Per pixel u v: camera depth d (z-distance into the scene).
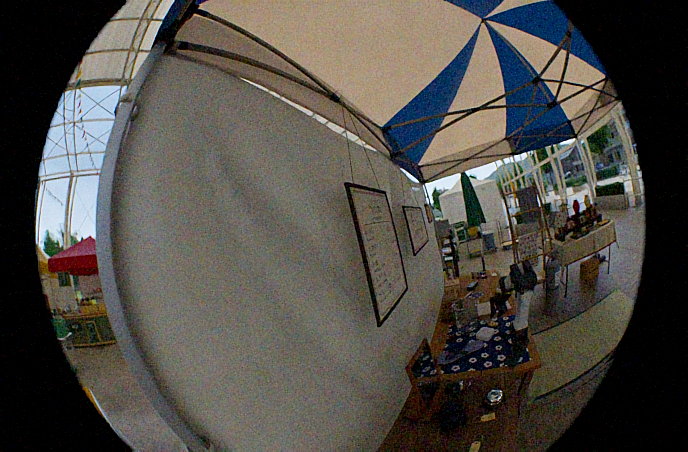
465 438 0.191
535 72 0.805
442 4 0.490
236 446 0.139
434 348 0.812
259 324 0.320
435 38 0.723
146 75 0.136
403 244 1.147
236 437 0.155
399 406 0.682
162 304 0.177
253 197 0.387
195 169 0.299
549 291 1.052
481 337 0.688
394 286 0.695
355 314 0.566
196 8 0.171
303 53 0.610
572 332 0.519
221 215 0.339
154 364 0.124
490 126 1.737
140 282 0.156
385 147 1.242
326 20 0.488
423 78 1.058
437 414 0.346
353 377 0.531
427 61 0.898
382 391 0.629
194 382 0.165
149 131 0.191
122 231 0.145
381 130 1.373
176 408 0.110
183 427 0.081
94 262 1.546
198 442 0.079
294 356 0.360
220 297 0.266
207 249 0.273
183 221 0.239
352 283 0.621
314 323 0.446
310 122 0.599
